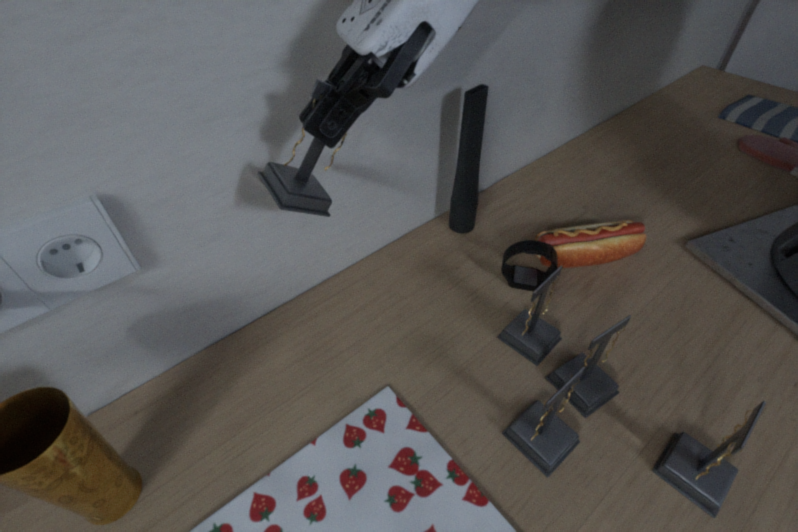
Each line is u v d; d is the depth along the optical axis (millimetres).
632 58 827
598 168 772
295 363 504
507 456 426
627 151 809
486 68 577
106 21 300
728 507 391
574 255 573
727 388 472
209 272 468
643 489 403
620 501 396
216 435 446
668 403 461
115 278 393
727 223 662
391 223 625
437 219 681
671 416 451
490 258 618
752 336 518
